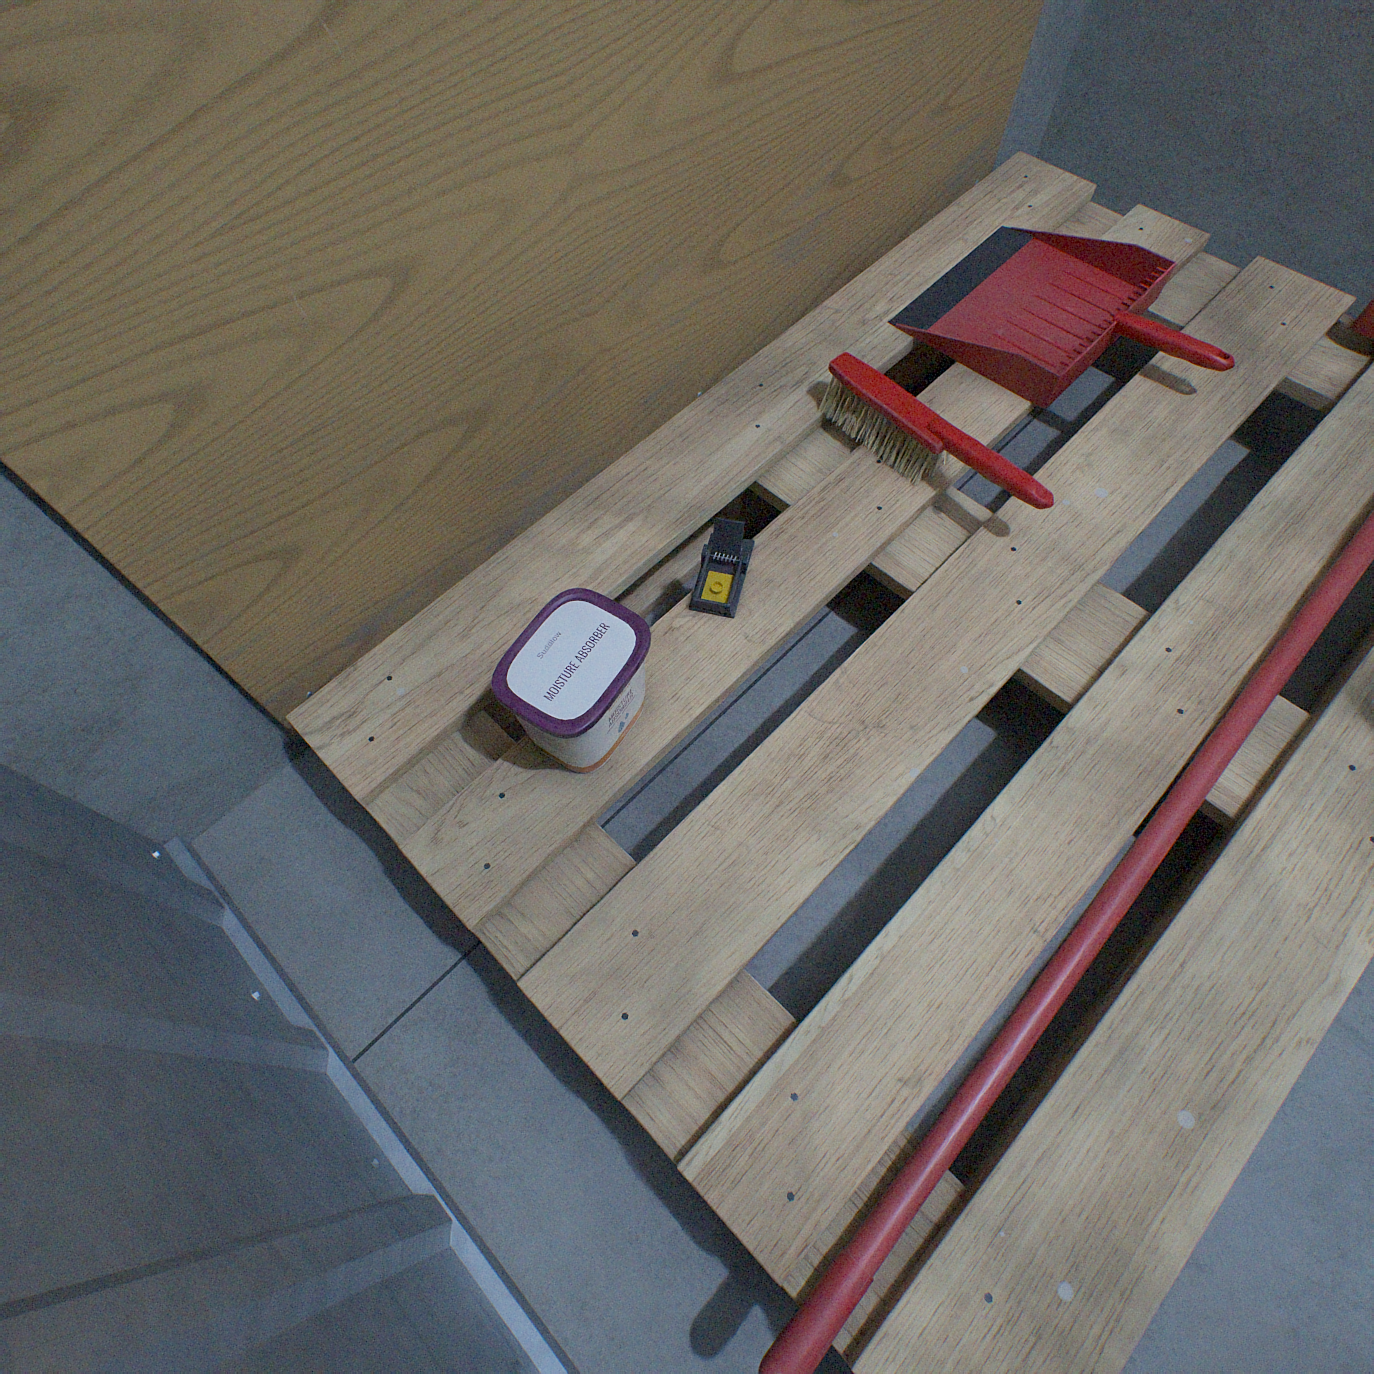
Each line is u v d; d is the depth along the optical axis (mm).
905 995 654
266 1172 519
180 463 597
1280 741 763
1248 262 1215
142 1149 429
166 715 755
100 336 509
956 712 767
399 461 746
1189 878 808
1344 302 993
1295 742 757
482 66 575
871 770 744
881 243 1119
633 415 958
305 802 906
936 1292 565
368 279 613
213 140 488
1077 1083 620
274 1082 635
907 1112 616
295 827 893
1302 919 668
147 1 430
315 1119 647
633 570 858
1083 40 1185
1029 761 741
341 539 754
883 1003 652
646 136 717
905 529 893
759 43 743
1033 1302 561
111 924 605
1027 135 1265
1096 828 710
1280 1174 709
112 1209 376
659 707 782
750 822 726
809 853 711
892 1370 547
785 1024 669
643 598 986
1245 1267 681
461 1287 638
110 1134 416
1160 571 998
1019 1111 721
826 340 1003
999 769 890
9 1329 273
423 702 795
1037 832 711
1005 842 708
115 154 459
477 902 704
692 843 720
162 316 527
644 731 771
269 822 897
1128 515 862
